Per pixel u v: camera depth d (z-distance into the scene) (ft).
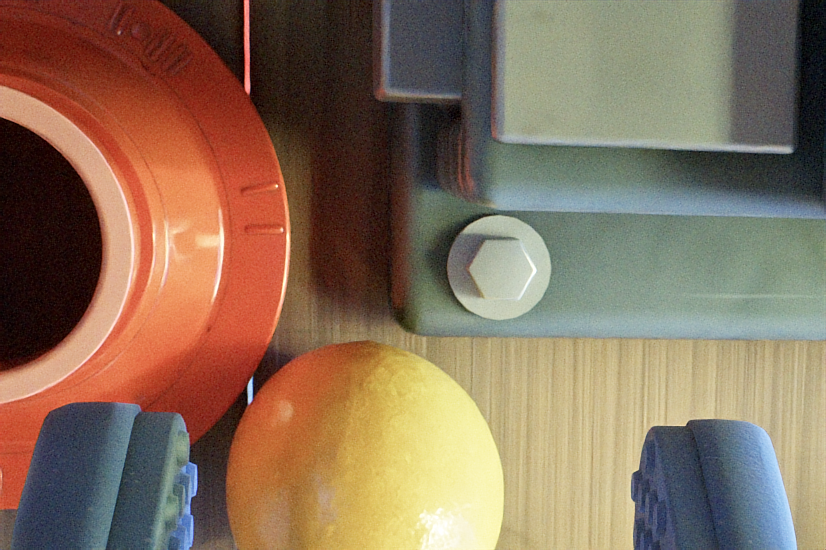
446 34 1.120
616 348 1.469
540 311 1.390
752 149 1.082
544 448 1.466
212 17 1.353
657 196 1.098
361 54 1.384
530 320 1.391
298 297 1.399
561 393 1.463
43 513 0.435
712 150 1.079
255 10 1.361
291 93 1.376
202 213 1.253
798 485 1.526
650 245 1.404
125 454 0.458
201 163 1.259
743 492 0.482
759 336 1.450
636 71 1.055
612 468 1.483
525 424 1.459
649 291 1.409
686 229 1.409
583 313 1.399
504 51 1.035
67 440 0.458
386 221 1.408
